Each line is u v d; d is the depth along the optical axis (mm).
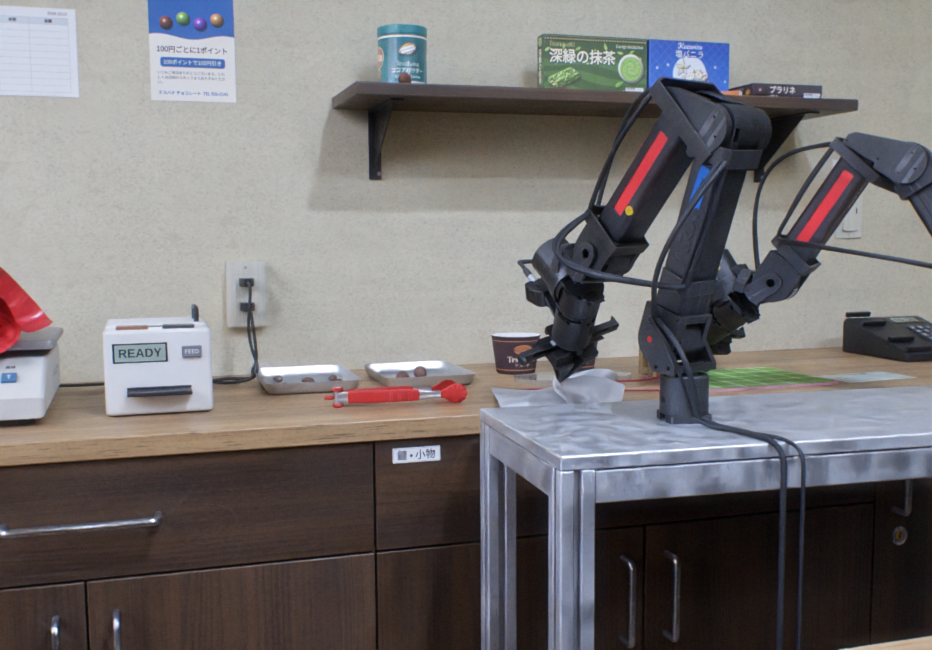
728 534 1659
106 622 1383
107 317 1868
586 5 2083
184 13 1857
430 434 1485
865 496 1731
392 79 1840
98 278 1857
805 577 1711
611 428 1268
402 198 2009
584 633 1137
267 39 1905
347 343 2004
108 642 1386
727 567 1664
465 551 1527
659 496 1146
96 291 1858
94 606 1377
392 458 1480
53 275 1834
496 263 2079
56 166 1819
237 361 1945
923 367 1975
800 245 1498
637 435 1224
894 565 1763
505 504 1402
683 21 2150
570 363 1510
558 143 2094
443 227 2039
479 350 2086
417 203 2019
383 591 1495
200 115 1883
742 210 2234
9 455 1320
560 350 1506
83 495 1359
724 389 1697
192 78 1872
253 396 1682
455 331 2067
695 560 1645
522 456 1247
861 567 1743
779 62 2226
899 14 2304
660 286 1251
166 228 1884
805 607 1717
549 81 1961
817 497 1703
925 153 1451
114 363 1488
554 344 1501
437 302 2050
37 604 1355
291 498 1442
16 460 1323
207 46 1874
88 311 1858
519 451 1257
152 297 1888
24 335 1572
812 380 1786
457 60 2015
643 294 2183
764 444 1171
